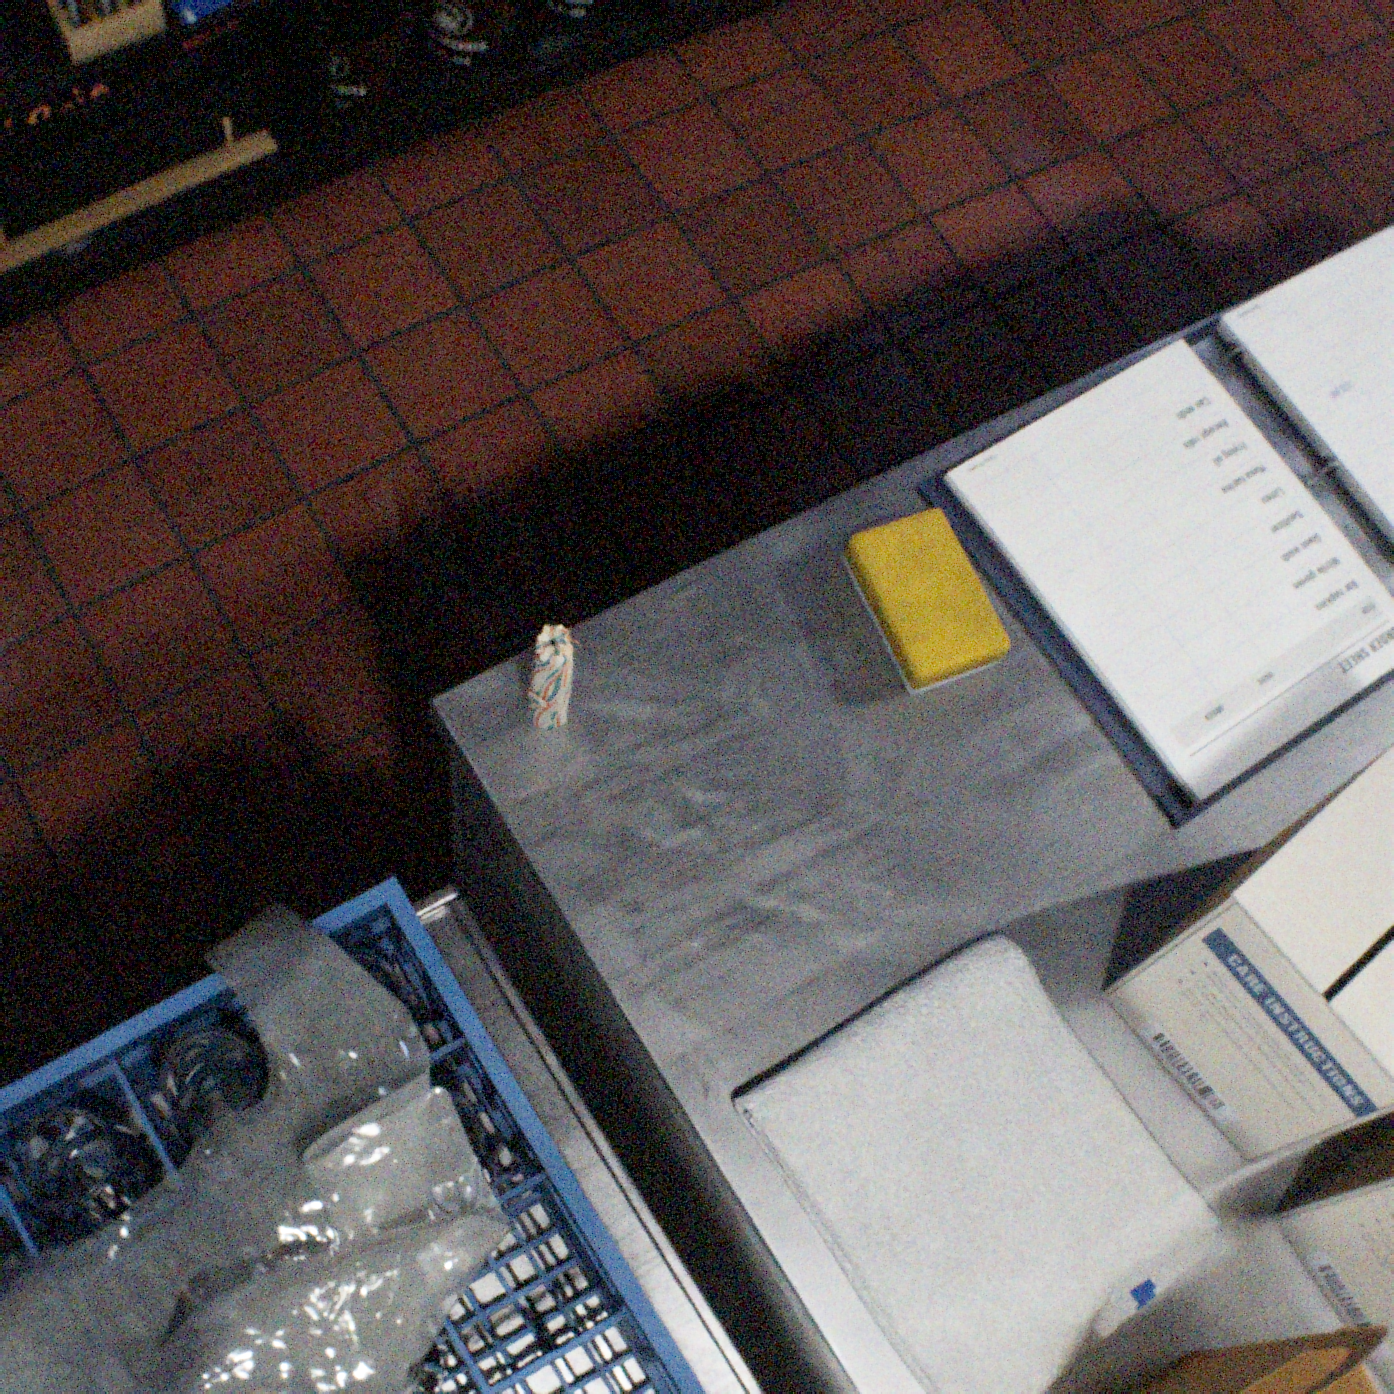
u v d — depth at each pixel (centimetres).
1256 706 121.8
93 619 212.6
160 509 217.4
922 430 231.1
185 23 186.0
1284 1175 114.3
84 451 218.5
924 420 231.6
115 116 206.5
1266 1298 112.0
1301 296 131.3
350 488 220.6
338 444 222.1
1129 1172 111.2
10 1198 107.2
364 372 225.3
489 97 224.5
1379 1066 94.2
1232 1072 108.2
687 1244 136.0
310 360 225.0
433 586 218.2
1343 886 96.2
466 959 128.2
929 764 119.5
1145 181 246.8
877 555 119.6
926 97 246.8
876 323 235.0
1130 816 120.0
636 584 220.9
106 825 206.0
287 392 223.5
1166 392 127.5
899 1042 111.6
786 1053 113.2
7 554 213.8
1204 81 253.7
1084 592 122.9
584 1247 113.7
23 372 220.8
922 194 241.8
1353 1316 110.3
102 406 220.5
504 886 127.5
